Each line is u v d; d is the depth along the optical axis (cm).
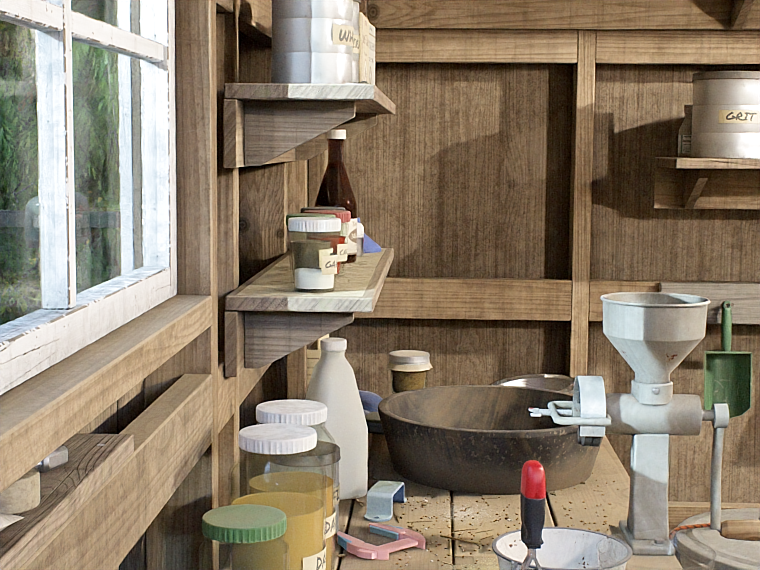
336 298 169.2
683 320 172.9
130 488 119.3
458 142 286.3
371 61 222.0
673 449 291.6
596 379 179.6
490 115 285.3
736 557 241.1
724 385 277.9
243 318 175.5
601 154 285.2
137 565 161.3
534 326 290.0
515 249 288.3
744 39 272.4
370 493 194.0
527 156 285.9
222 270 179.7
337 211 194.4
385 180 287.9
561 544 163.7
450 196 287.6
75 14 117.0
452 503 201.0
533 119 285.0
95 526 107.1
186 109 159.4
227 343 170.5
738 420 290.2
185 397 147.7
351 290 177.1
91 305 121.5
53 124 114.0
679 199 274.7
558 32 274.0
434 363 291.9
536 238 287.8
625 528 185.1
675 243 286.5
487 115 285.3
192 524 165.1
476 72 284.4
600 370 290.4
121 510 116.0
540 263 288.4
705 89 255.7
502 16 272.2
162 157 156.1
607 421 175.3
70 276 115.8
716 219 285.6
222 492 183.1
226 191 178.4
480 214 287.8
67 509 99.0
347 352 292.5
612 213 286.4
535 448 204.2
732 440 290.7
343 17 170.0
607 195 286.1
